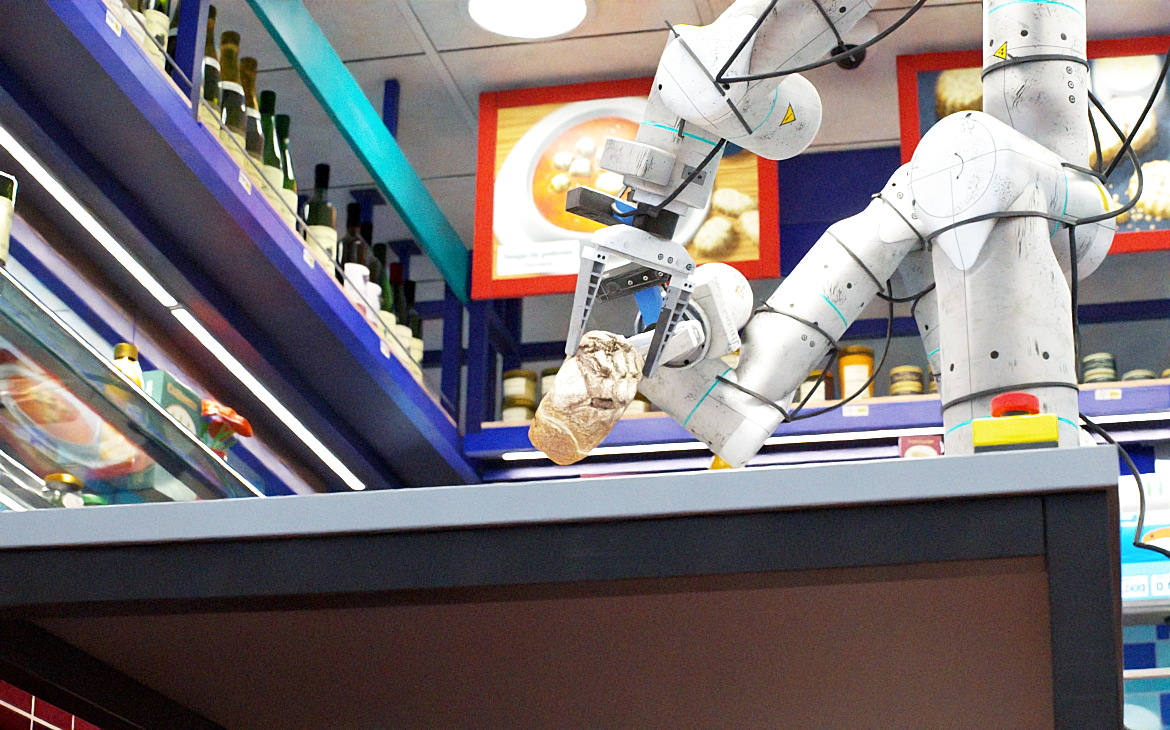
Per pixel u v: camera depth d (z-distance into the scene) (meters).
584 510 1.727
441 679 2.263
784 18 2.275
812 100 2.432
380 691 2.323
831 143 5.095
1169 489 4.869
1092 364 4.873
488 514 1.744
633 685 2.276
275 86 4.865
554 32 4.612
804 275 2.912
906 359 6.376
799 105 2.403
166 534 1.804
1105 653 1.601
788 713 2.400
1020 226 2.008
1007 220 2.010
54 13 3.274
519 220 4.730
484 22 4.574
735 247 4.597
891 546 1.669
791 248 5.062
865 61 4.725
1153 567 4.811
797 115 2.403
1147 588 4.797
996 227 2.010
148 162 3.756
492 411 5.450
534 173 4.762
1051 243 2.076
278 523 1.784
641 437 4.995
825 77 4.797
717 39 2.295
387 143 4.658
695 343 2.668
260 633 2.096
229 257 4.135
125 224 3.886
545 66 4.772
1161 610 4.781
